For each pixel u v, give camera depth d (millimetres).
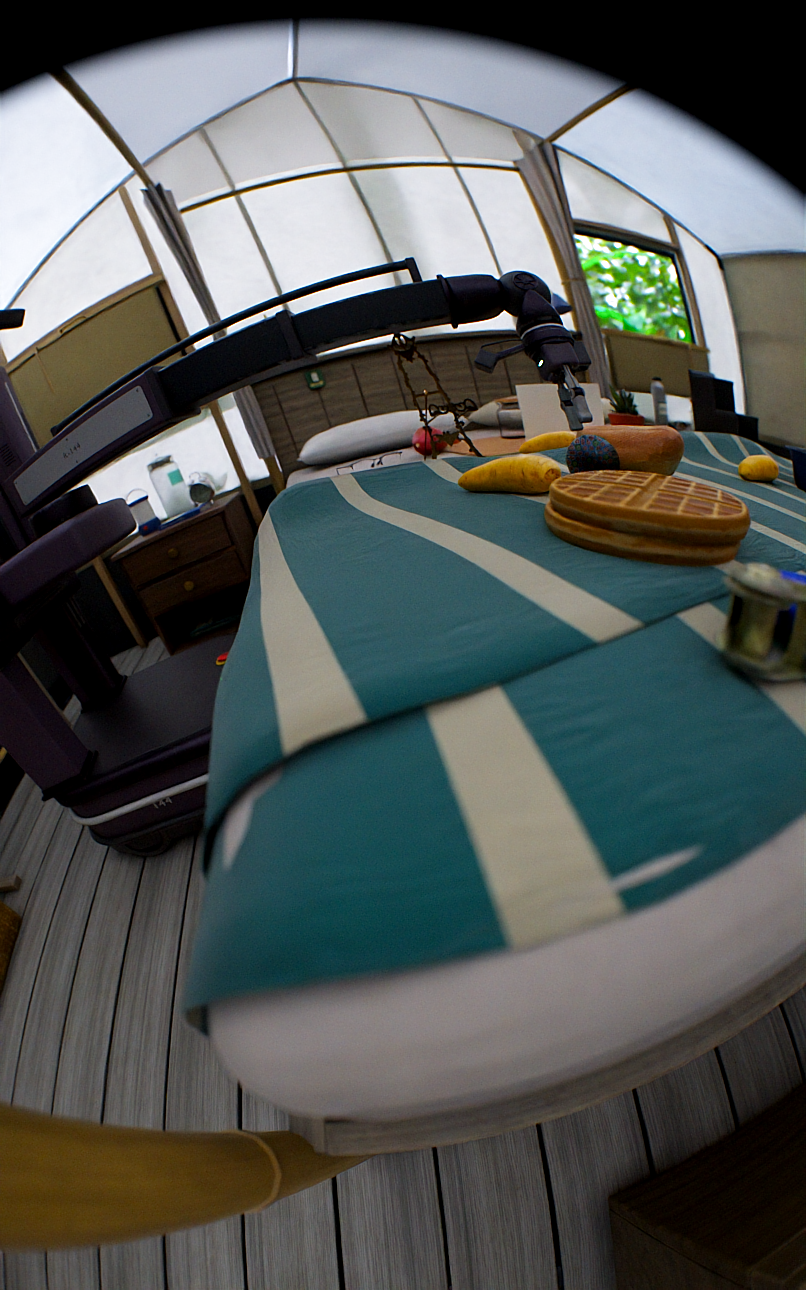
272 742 185
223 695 268
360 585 291
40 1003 727
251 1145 163
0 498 660
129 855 995
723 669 134
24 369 1006
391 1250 295
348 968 106
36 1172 56
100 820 836
